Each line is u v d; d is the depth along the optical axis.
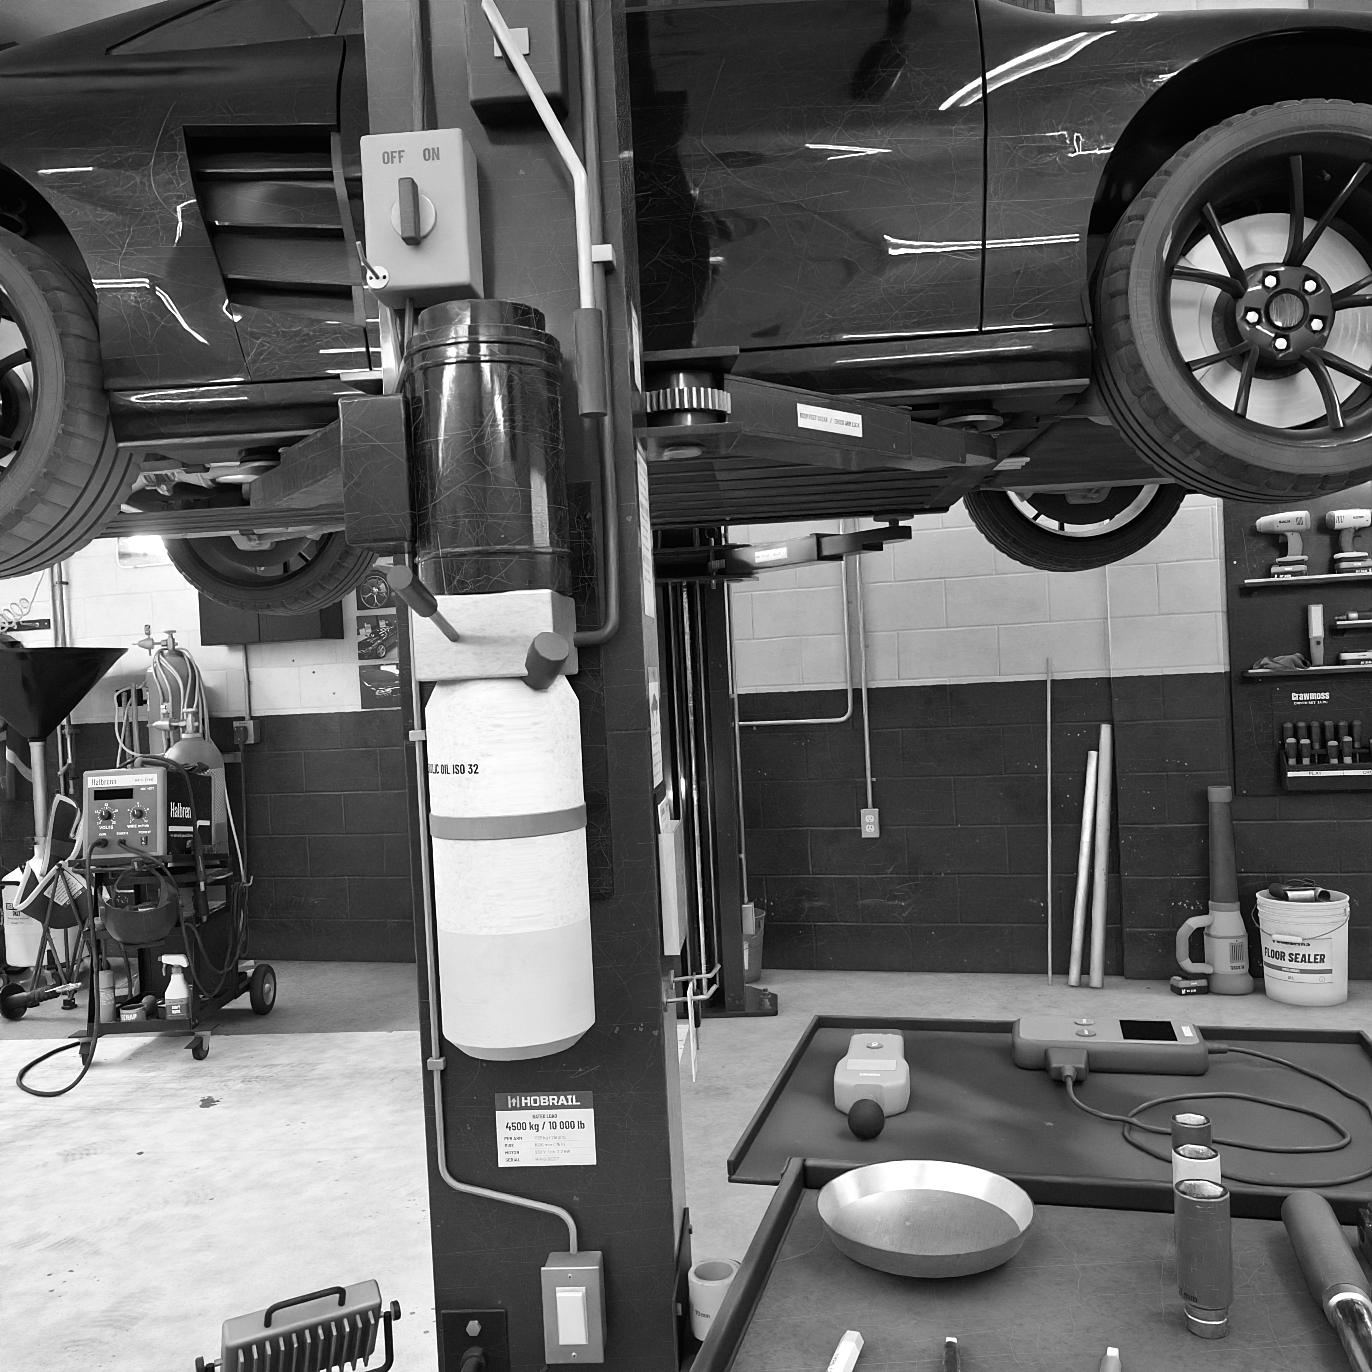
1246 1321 0.737
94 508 2.363
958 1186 0.898
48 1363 2.333
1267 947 4.328
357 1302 1.373
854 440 1.947
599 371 1.169
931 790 4.930
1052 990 4.591
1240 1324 0.734
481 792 1.272
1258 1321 0.736
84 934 4.224
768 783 5.113
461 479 1.267
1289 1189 0.868
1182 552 4.588
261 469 2.365
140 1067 4.200
